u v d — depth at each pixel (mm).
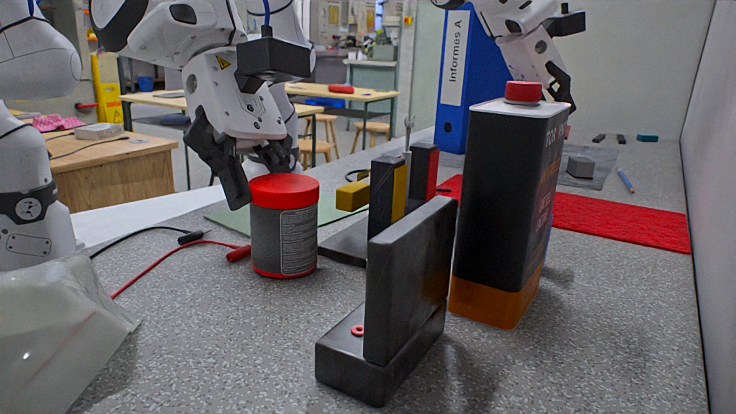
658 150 1243
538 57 818
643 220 738
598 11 1438
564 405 364
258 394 364
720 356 382
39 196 832
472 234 446
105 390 362
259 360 402
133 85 9036
